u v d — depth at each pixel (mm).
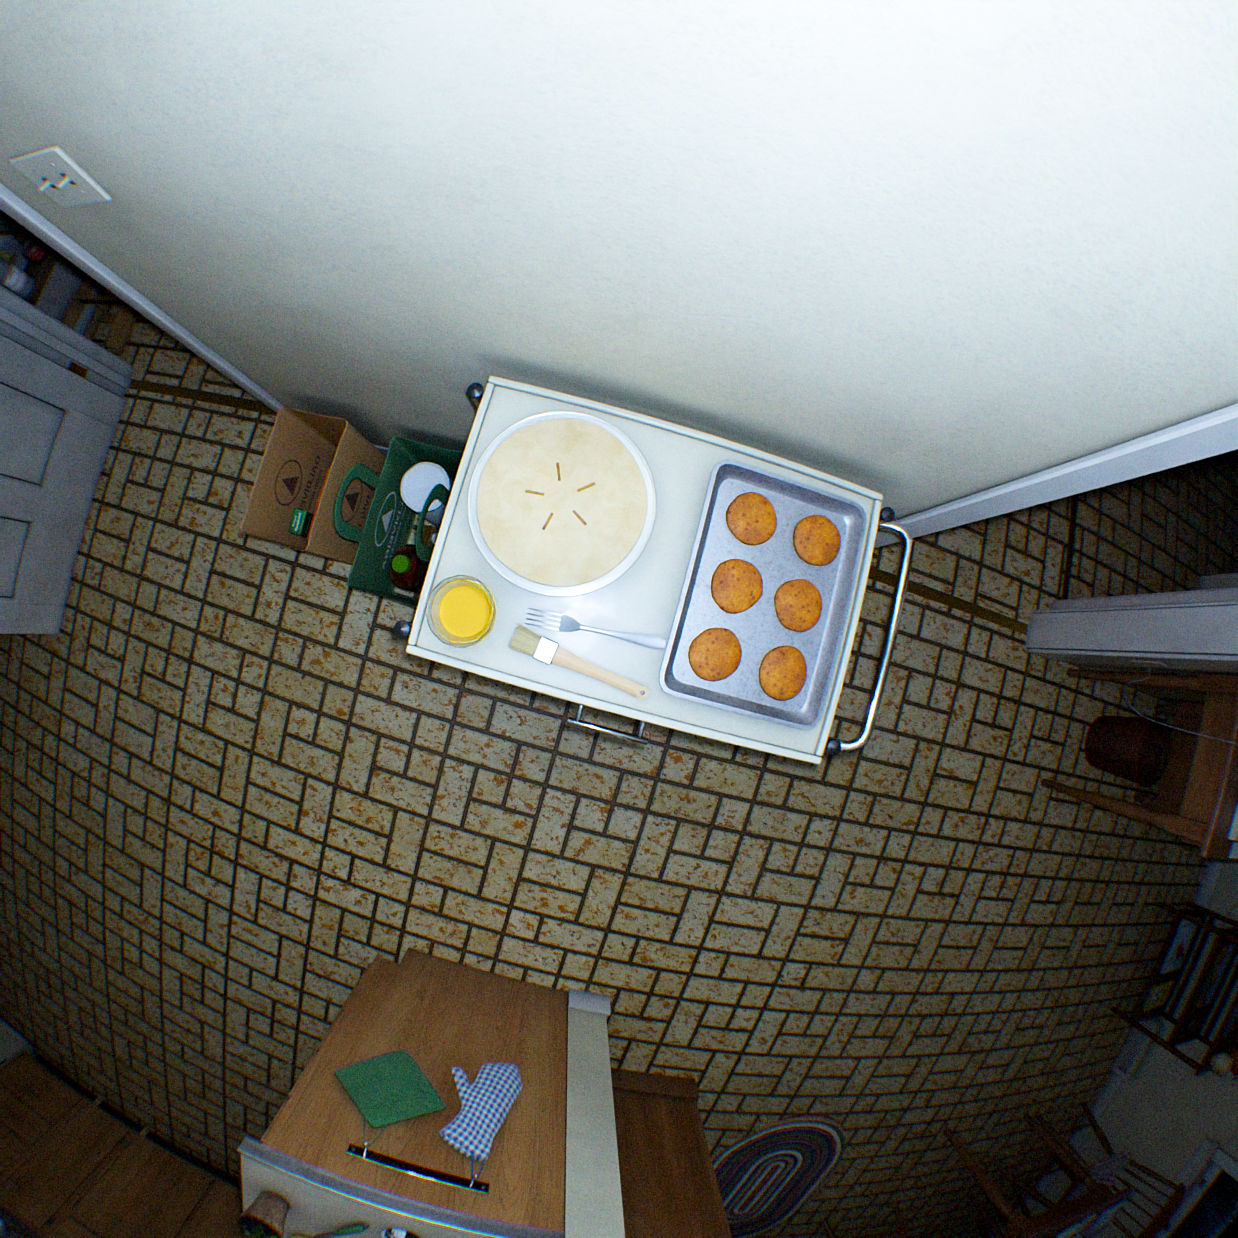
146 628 1567
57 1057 1469
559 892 1537
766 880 1539
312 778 1549
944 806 1548
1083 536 1590
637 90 268
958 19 144
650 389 730
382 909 1532
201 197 440
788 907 1535
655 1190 996
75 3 157
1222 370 242
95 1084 1466
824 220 335
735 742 738
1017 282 304
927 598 1575
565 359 708
